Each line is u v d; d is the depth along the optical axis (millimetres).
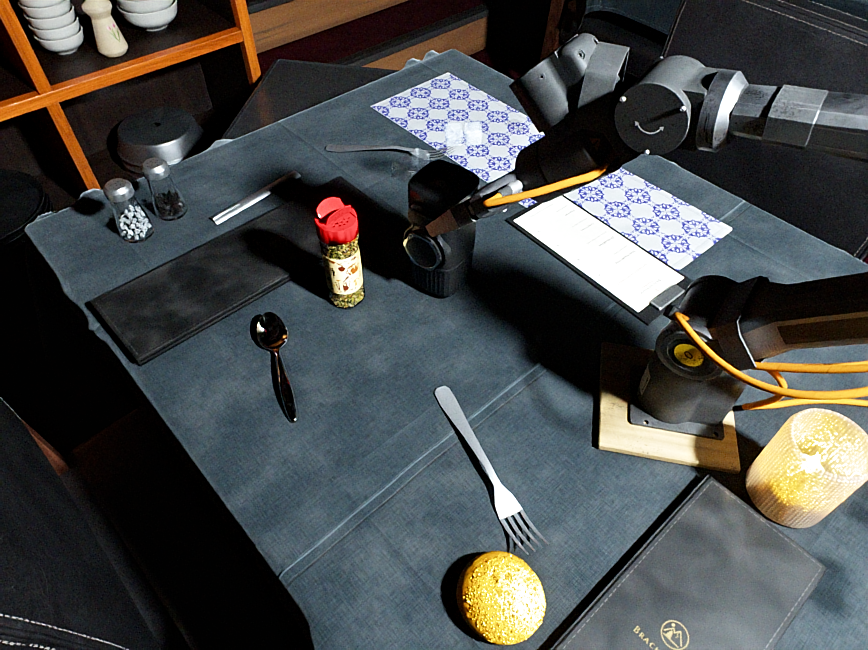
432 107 1074
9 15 1379
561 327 753
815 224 1009
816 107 405
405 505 601
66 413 1530
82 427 1505
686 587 544
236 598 799
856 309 461
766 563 559
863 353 737
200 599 799
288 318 754
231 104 2082
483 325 753
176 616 791
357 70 1818
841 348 741
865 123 388
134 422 968
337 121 1040
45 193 1795
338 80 1778
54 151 1827
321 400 678
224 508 616
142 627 642
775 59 960
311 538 578
